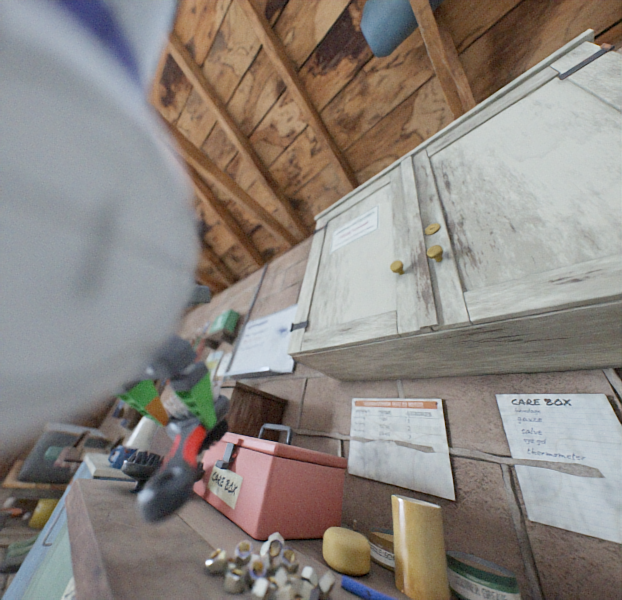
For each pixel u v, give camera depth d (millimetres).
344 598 271
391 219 688
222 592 235
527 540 397
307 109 1355
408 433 596
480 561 381
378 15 901
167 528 349
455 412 558
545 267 357
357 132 1427
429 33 831
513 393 505
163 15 103
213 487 524
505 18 981
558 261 349
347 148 1521
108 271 63
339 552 336
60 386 55
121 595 203
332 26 1220
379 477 590
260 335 1405
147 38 94
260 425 855
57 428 2135
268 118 1589
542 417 452
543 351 419
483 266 424
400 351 527
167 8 106
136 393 265
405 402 640
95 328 61
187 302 285
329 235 911
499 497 442
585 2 889
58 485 1968
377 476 594
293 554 281
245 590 246
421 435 574
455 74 1045
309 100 1399
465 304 406
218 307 2361
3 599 930
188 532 351
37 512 1933
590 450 395
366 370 675
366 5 924
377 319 521
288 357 1100
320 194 1751
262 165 1775
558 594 353
